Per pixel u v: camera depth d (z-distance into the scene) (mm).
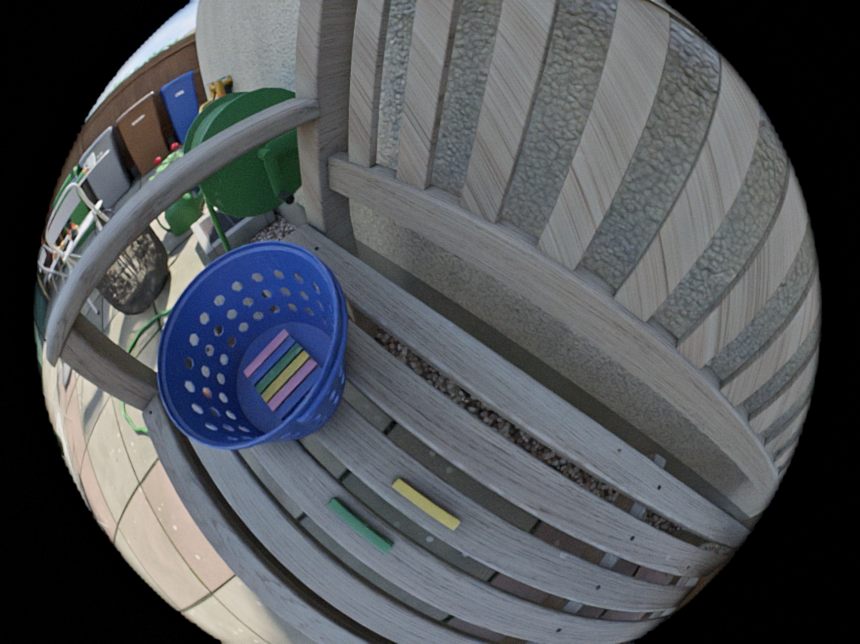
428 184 271
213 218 469
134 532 272
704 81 79
